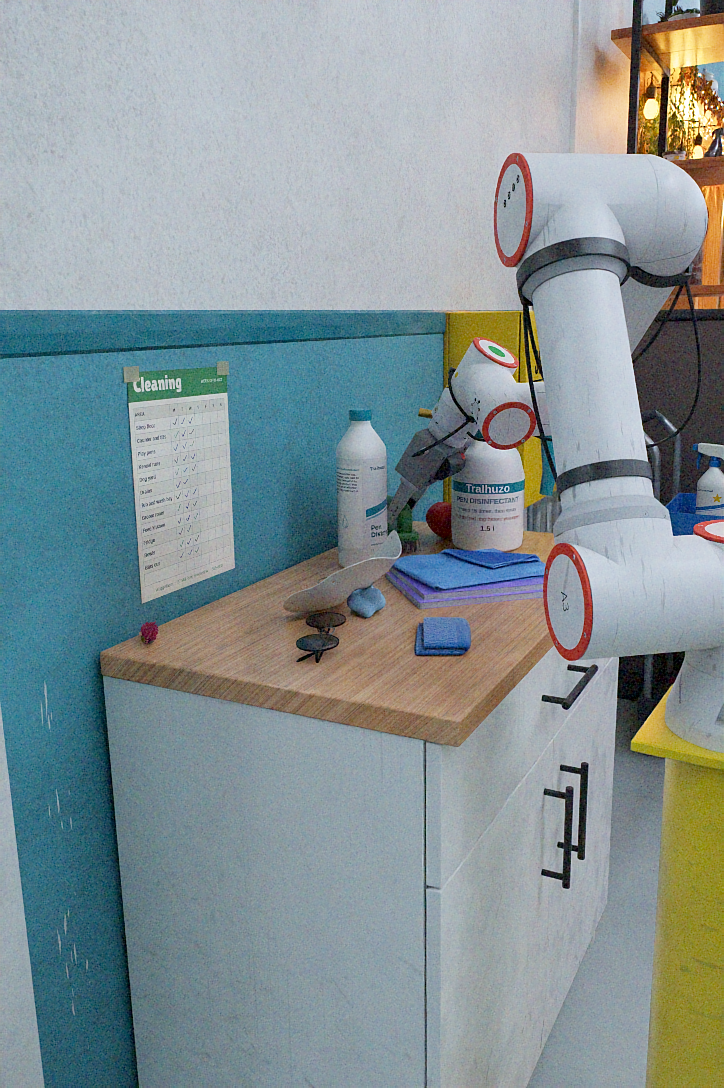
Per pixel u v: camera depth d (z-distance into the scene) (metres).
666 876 1.029
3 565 1.023
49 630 1.091
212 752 1.104
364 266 1.688
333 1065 1.122
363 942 1.060
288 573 1.490
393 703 0.979
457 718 0.940
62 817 1.138
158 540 1.248
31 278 1.021
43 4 1.001
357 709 0.990
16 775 1.067
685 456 2.797
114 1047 1.266
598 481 0.920
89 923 1.199
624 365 0.950
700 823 0.972
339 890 1.060
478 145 2.111
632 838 2.235
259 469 1.448
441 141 1.932
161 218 1.197
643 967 1.793
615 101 3.134
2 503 1.014
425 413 1.599
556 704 1.354
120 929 1.254
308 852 1.069
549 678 1.307
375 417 1.782
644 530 0.896
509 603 1.313
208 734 1.101
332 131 1.548
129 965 1.255
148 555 1.233
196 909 1.173
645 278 1.093
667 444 2.814
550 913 1.437
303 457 1.561
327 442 1.628
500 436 1.358
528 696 1.223
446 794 0.986
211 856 1.141
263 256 1.406
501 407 1.326
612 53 3.045
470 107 2.050
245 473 1.416
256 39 1.341
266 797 1.080
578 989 1.738
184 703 1.107
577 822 1.544
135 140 1.143
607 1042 1.610
